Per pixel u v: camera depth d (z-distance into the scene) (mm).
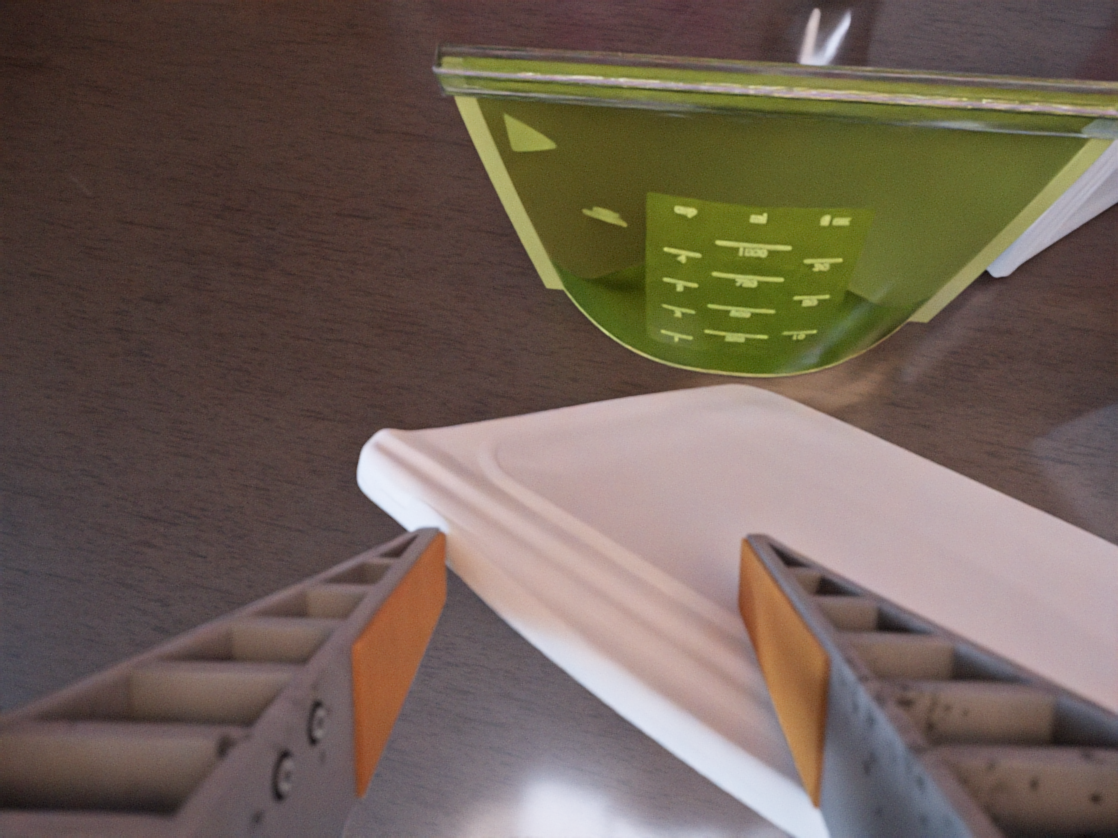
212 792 72
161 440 473
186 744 82
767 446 268
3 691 447
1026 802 81
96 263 503
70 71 538
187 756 82
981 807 81
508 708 423
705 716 139
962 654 110
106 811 83
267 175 507
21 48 545
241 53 530
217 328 486
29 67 541
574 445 226
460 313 475
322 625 114
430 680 429
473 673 428
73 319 495
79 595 455
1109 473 424
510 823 410
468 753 419
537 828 408
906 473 272
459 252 484
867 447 285
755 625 153
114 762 82
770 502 227
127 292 497
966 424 436
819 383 448
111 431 477
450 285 480
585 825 407
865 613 128
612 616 157
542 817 409
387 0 530
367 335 477
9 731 83
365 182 500
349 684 108
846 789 100
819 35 497
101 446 475
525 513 183
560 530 182
